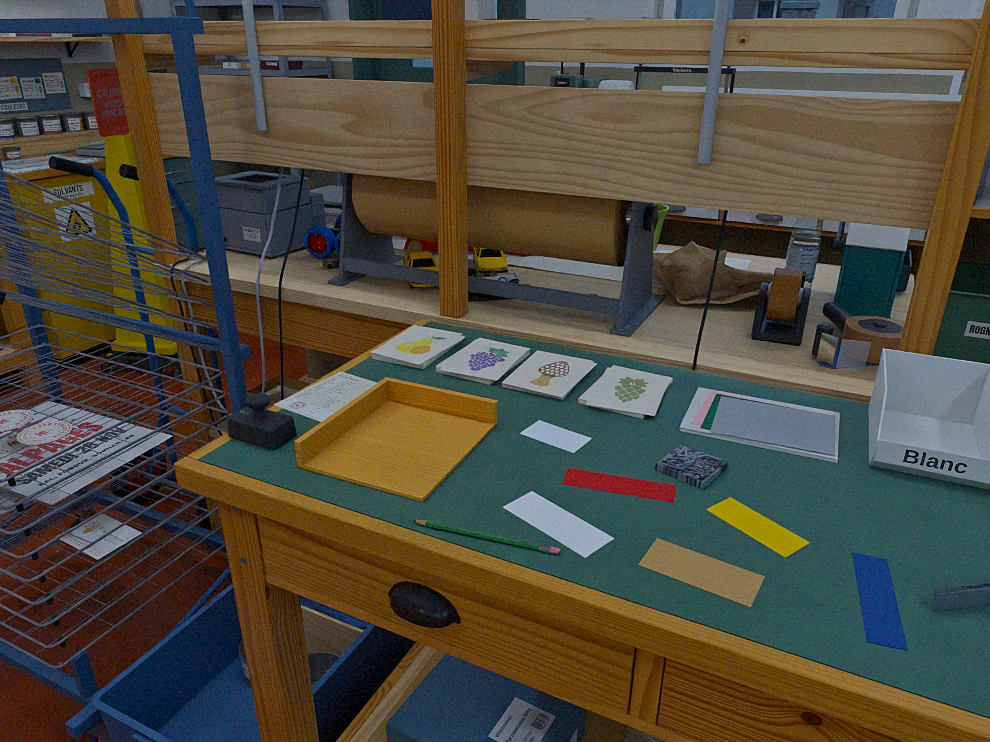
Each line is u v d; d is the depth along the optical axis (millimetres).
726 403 1129
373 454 988
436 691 1399
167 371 3307
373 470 951
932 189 1073
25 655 1664
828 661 671
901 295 1639
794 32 1077
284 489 920
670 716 792
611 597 746
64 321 3324
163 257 1810
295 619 1121
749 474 959
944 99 3057
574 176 1308
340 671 1549
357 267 1658
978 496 916
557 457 995
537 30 1243
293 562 994
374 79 4380
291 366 3471
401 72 4344
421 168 1442
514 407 1129
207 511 1969
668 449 1016
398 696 1515
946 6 2951
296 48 1468
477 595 857
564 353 1324
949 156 1013
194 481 969
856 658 674
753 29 1099
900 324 1314
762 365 1281
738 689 738
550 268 1804
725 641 692
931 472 938
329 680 1517
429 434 1038
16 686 1755
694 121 1184
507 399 1154
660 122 1208
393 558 848
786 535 841
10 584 2081
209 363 1964
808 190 1147
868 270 1441
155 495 2489
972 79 969
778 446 1015
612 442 1033
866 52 1047
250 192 1814
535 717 1346
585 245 1424
